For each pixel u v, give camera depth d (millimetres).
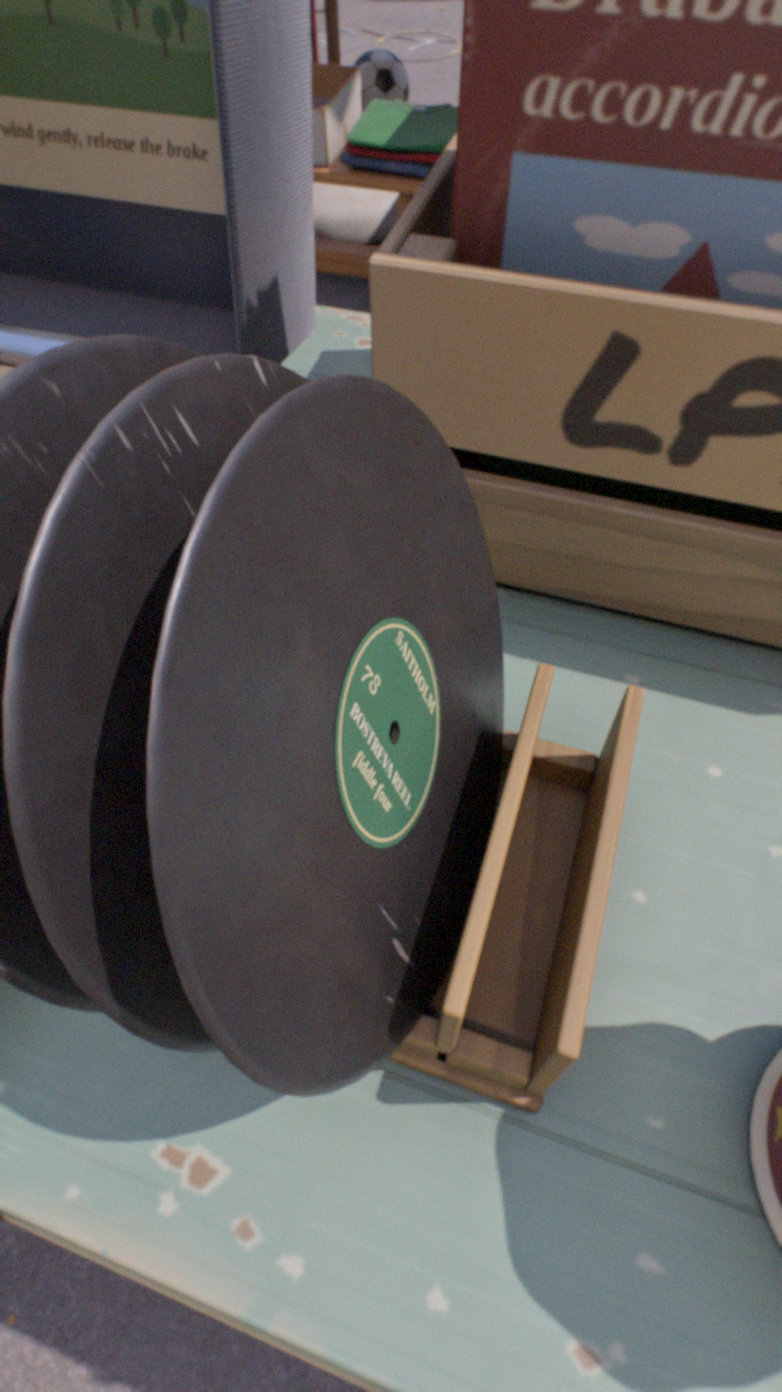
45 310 558
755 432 367
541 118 327
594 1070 348
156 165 513
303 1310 303
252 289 454
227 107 386
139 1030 237
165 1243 317
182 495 245
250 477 214
